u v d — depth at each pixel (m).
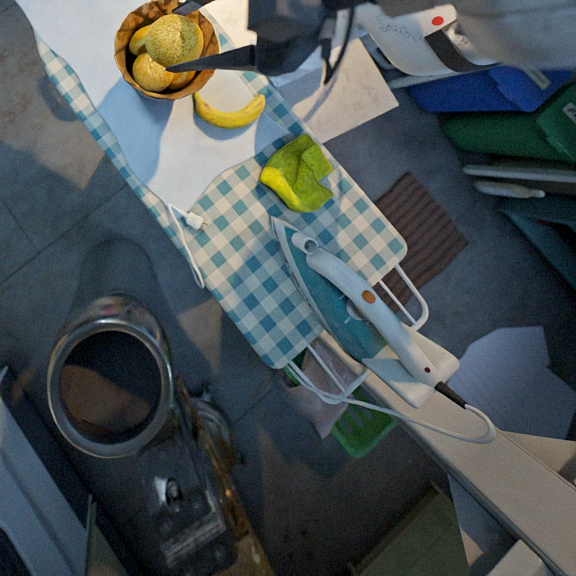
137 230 1.366
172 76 0.455
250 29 0.157
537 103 1.083
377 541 1.206
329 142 1.430
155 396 0.775
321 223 0.530
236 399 1.273
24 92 1.451
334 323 0.459
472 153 1.429
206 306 1.323
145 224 1.370
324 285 0.452
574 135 1.068
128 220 1.371
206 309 1.321
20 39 1.489
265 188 0.538
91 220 1.370
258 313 0.508
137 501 1.217
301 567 1.191
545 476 0.357
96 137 0.549
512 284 1.348
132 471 1.232
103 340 1.070
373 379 0.549
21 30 1.495
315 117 0.598
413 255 1.356
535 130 1.101
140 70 0.448
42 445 1.152
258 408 1.269
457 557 1.045
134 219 1.372
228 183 0.538
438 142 1.435
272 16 0.141
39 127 1.428
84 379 0.869
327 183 0.540
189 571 0.733
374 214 0.533
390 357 0.423
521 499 0.354
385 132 1.440
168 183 0.536
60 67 0.566
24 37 1.490
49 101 1.446
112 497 1.218
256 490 1.227
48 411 1.260
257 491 1.226
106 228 1.366
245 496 1.223
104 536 1.115
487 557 0.365
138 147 0.545
